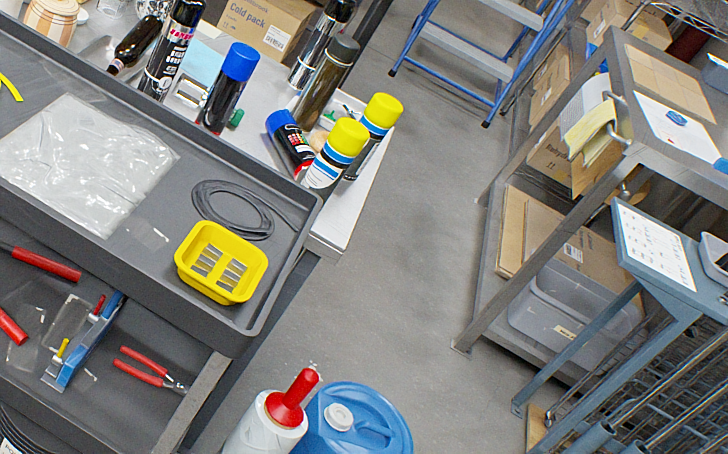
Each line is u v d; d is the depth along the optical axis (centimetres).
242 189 150.9
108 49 188.6
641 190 255.9
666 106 263.7
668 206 360.5
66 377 147.5
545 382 287.5
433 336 284.4
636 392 276.8
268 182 154.5
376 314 282.2
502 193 355.7
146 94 174.3
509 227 326.8
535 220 334.3
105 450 140.0
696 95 284.0
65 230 121.2
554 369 259.8
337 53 180.2
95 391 151.6
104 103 156.9
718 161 228.6
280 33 327.7
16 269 168.0
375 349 267.8
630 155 231.0
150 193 140.2
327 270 291.5
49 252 175.4
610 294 284.9
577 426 228.2
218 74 169.2
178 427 132.1
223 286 127.0
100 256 120.7
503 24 604.7
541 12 531.2
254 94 198.6
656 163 229.2
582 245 332.3
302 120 190.5
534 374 288.7
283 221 148.3
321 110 189.1
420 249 324.7
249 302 127.9
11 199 122.7
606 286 313.3
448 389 265.7
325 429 186.9
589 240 338.0
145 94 157.7
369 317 279.5
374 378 256.8
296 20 322.5
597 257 329.0
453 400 262.4
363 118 175.5
